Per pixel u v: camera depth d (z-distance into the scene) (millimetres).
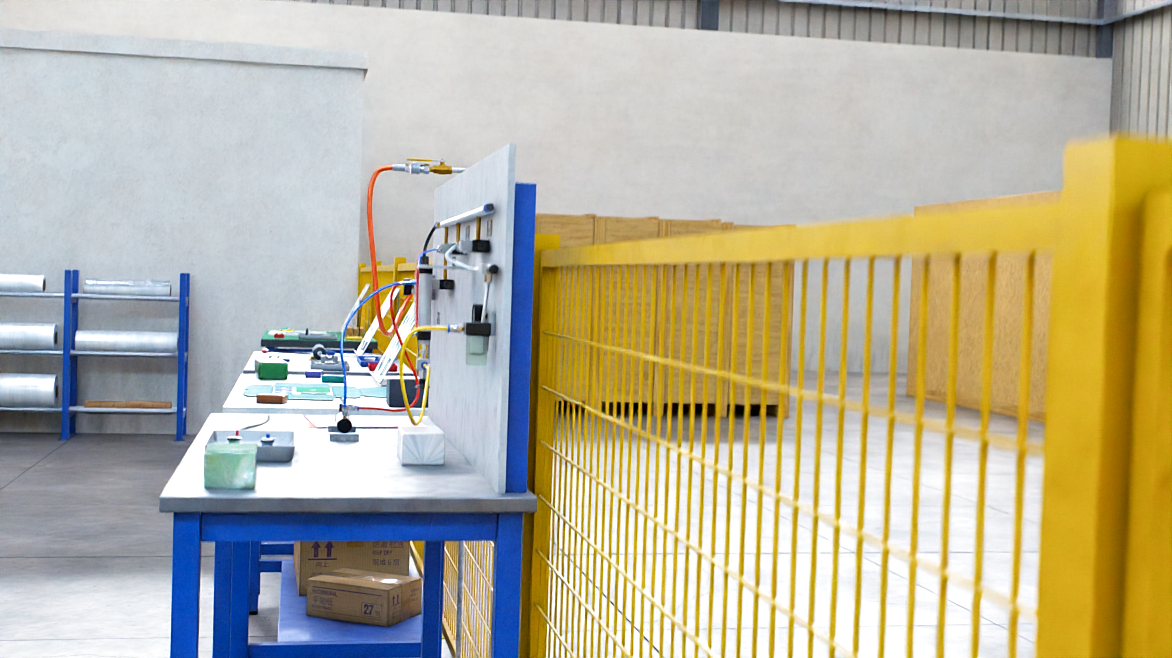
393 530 2234
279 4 18497
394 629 3866
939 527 6956
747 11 19934
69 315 9292
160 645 4300
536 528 2595
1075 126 20783
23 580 5123
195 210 9815
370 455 2703
